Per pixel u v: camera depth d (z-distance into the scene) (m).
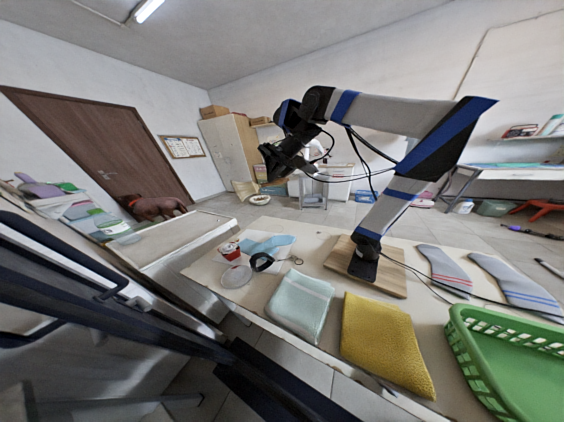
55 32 1.353
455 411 0.183
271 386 0.548
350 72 1.828
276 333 0.554
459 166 1.844
